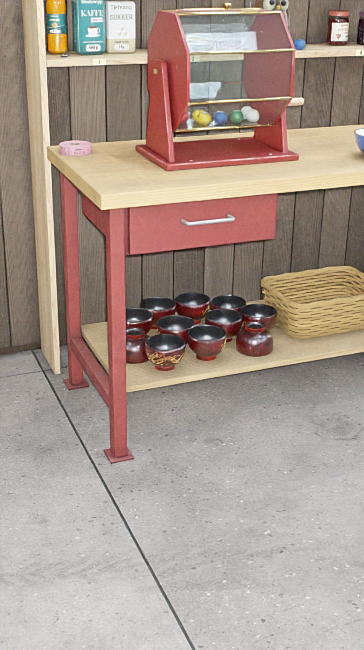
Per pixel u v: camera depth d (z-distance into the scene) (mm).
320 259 3376
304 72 3046
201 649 1799
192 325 2660
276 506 2257
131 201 2129
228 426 2623
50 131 2794
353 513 2234
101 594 1945
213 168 2345
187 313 2777
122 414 2396
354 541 2130
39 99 2567
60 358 3030
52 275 2772
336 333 2770
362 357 3071
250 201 2285
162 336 2562
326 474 2395
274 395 2806
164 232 2227
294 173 2307
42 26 2467
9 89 2697
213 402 2758
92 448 2500
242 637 1832
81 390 2818
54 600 1926
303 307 2649
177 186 2170
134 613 1892
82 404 2734
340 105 3147
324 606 1920
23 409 2700
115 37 2644
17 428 2596
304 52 2796
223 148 2489
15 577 1993
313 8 2964
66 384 2842
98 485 2332
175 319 2693
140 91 2854
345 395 2812
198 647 1804
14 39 2645
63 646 1801
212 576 2005
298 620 1880
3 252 2893
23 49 2666
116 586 1970
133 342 2546
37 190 2770
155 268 3125
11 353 3061
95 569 2022
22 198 2846
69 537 2128
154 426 2617
